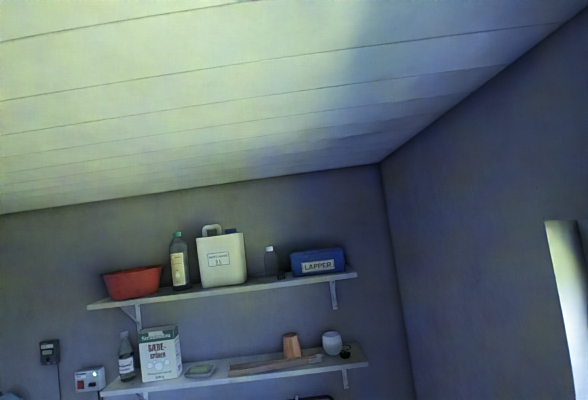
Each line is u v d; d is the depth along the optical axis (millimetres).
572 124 448
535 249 553
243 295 1396
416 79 570
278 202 1436
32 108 481
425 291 1084
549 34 470
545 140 501
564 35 440
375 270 1391
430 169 927
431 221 967
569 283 513
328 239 1412
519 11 396
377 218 1415
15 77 393
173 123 629
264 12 340
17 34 317
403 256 1268
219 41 381
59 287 1424
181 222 1439
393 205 1312
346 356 1207
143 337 1239
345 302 1380
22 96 441
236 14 337
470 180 728
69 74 405
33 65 374
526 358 610
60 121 543
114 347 1388
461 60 515
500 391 710
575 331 505
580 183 448
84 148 702
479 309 758
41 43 337
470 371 838
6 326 1412
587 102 420
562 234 522
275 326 1378
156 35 353
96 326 1400
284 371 1169
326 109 667
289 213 1429
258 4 327
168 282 1412
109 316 1403
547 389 560
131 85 456
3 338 1406
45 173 864
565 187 475
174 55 397
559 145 476
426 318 1105
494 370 725
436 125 855
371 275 1389
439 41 447
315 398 1307
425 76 561
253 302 1392
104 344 1390
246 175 1320
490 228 676
